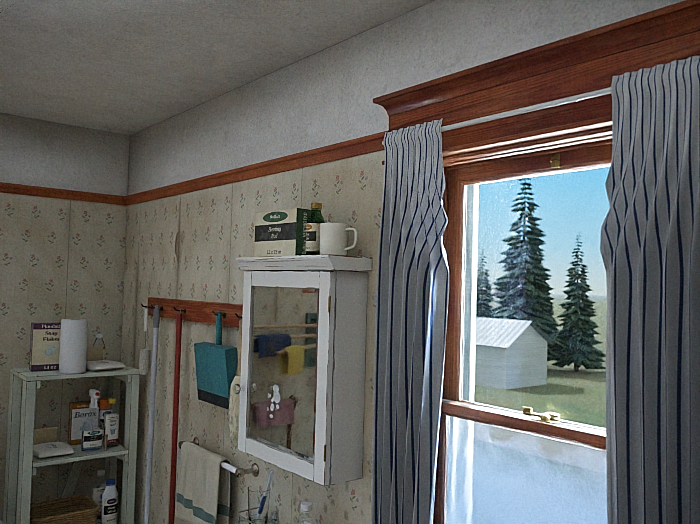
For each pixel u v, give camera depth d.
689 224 1.091
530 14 1.416
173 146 2.859
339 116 1.933
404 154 1.620
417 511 1.513
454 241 1.665
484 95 1.479
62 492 2.994
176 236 2.778
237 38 1.941
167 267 2.849
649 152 1.127
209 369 2.350
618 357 1.152
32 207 2.981
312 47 1.997
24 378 2.651
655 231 1.123
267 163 2.192
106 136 3.203
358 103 1.866
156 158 3.001
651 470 1.106
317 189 2.003
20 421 2.939
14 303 2.928
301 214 1.933
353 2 1.673
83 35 1.953
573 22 1.333
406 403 1.580
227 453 2.362
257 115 2.306
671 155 1.103
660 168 1.120
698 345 1.057
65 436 3.065
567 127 1.297
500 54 1.475
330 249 1.756
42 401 3.000
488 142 1.450
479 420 1.521
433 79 1.637
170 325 2.797
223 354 2.257
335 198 1.930
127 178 3.270
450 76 1.520
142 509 2.940
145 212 3.075
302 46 1.991
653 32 1.173
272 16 1.775
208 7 1.729
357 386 1.768
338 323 1.727
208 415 2.489
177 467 2.679
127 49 2.061
